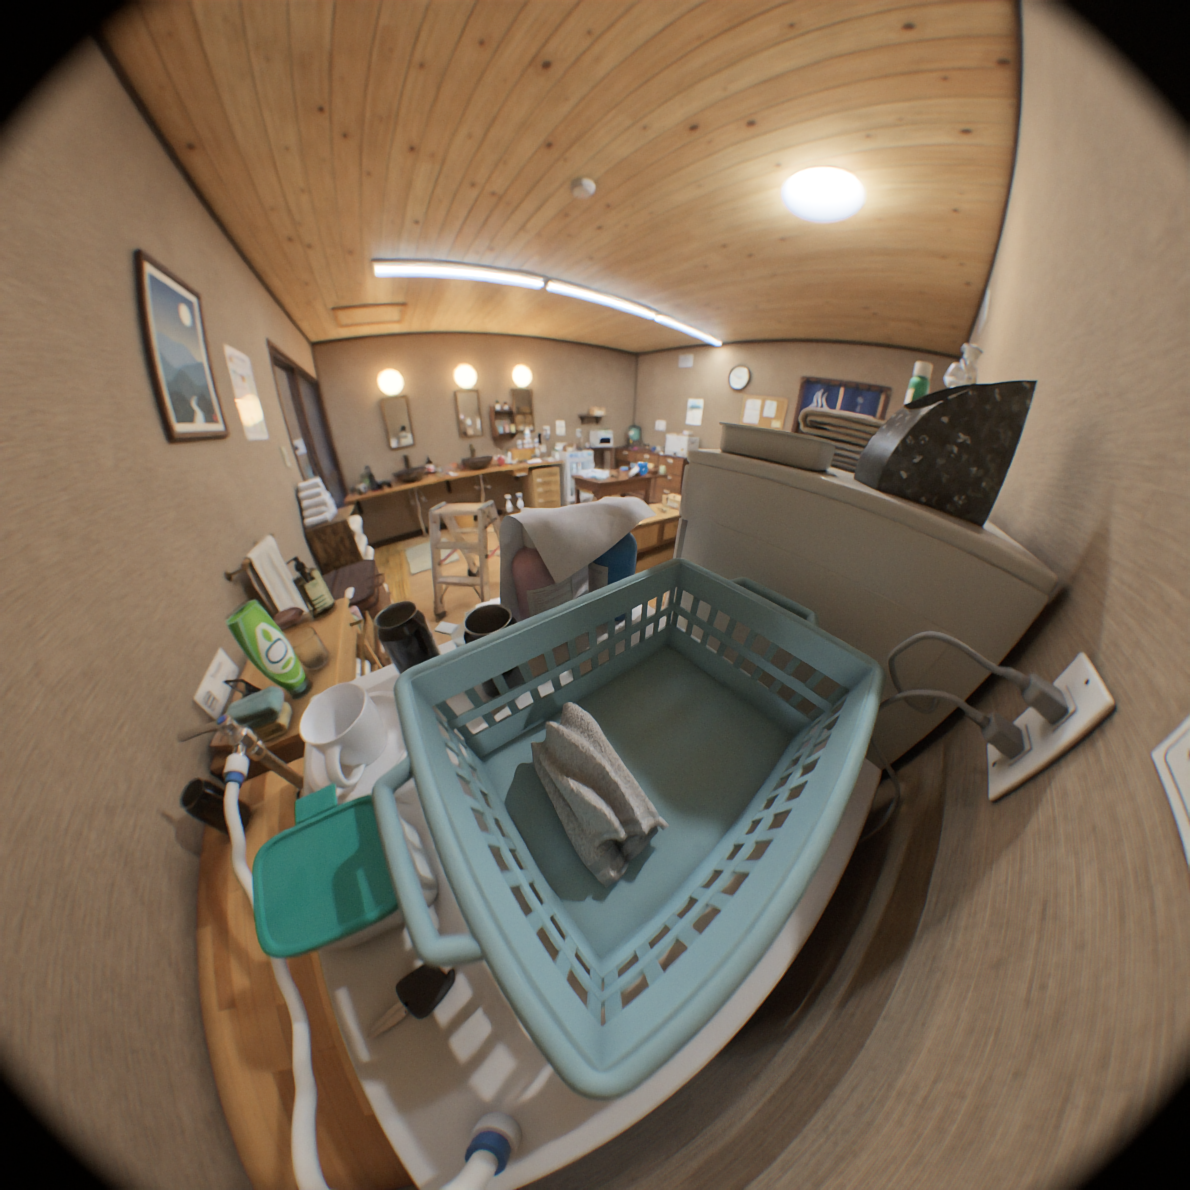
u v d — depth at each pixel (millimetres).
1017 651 146
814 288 1183
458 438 3154
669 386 3747
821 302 1329
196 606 395
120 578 188
